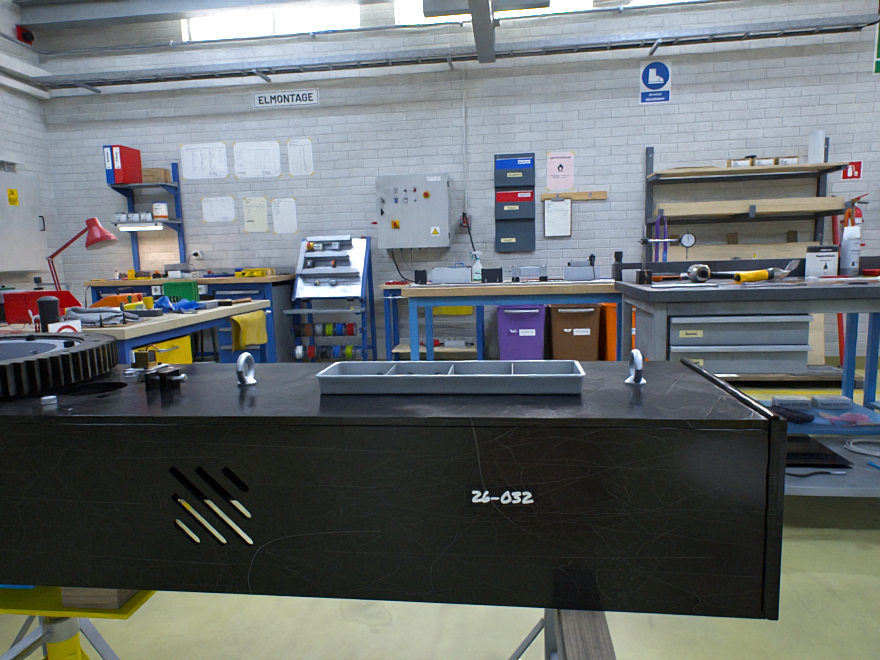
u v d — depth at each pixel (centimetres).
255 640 164.2
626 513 73.3
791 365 200.9
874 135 463.4
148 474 80.9
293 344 535.0
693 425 70.8
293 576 80.2
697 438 71.0
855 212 461.6
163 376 93.9
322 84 511.0
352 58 475.1
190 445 79.5
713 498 71.7
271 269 492.1
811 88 464.4
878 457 233.6
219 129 527.7
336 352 480.9
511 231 507.7
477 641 160.9
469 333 524.5
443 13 470.8
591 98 485.3
